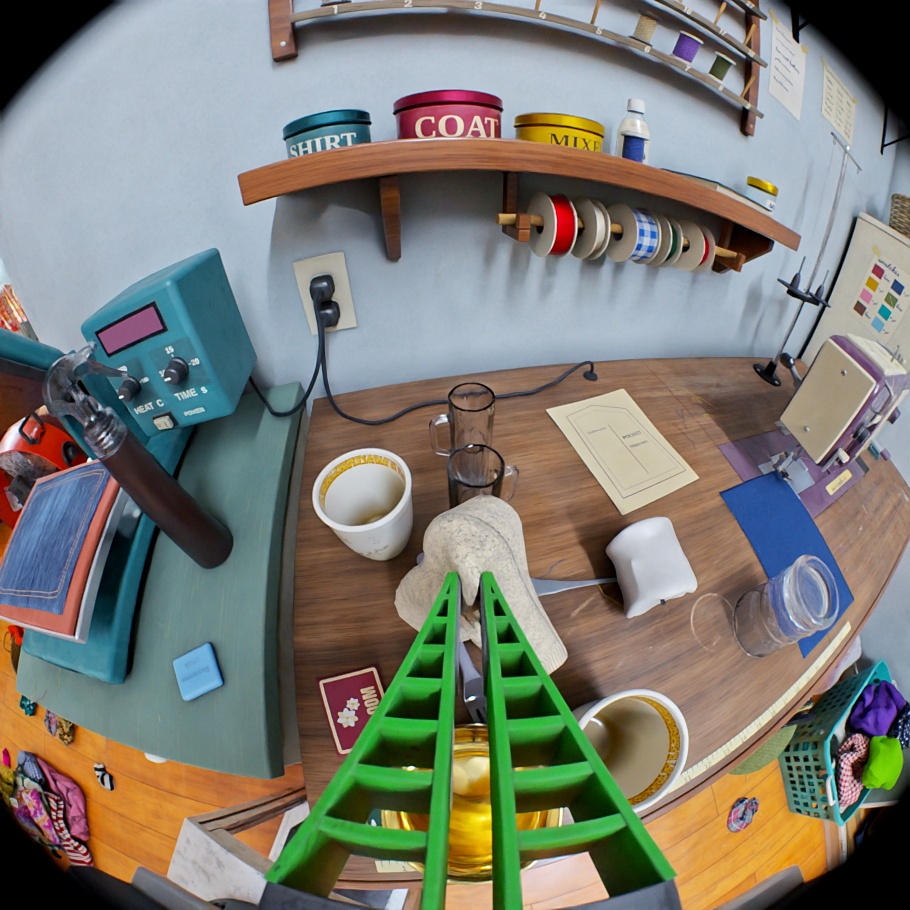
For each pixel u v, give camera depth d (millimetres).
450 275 423
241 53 130
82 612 142
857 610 194
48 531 176
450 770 52
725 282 467
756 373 559
